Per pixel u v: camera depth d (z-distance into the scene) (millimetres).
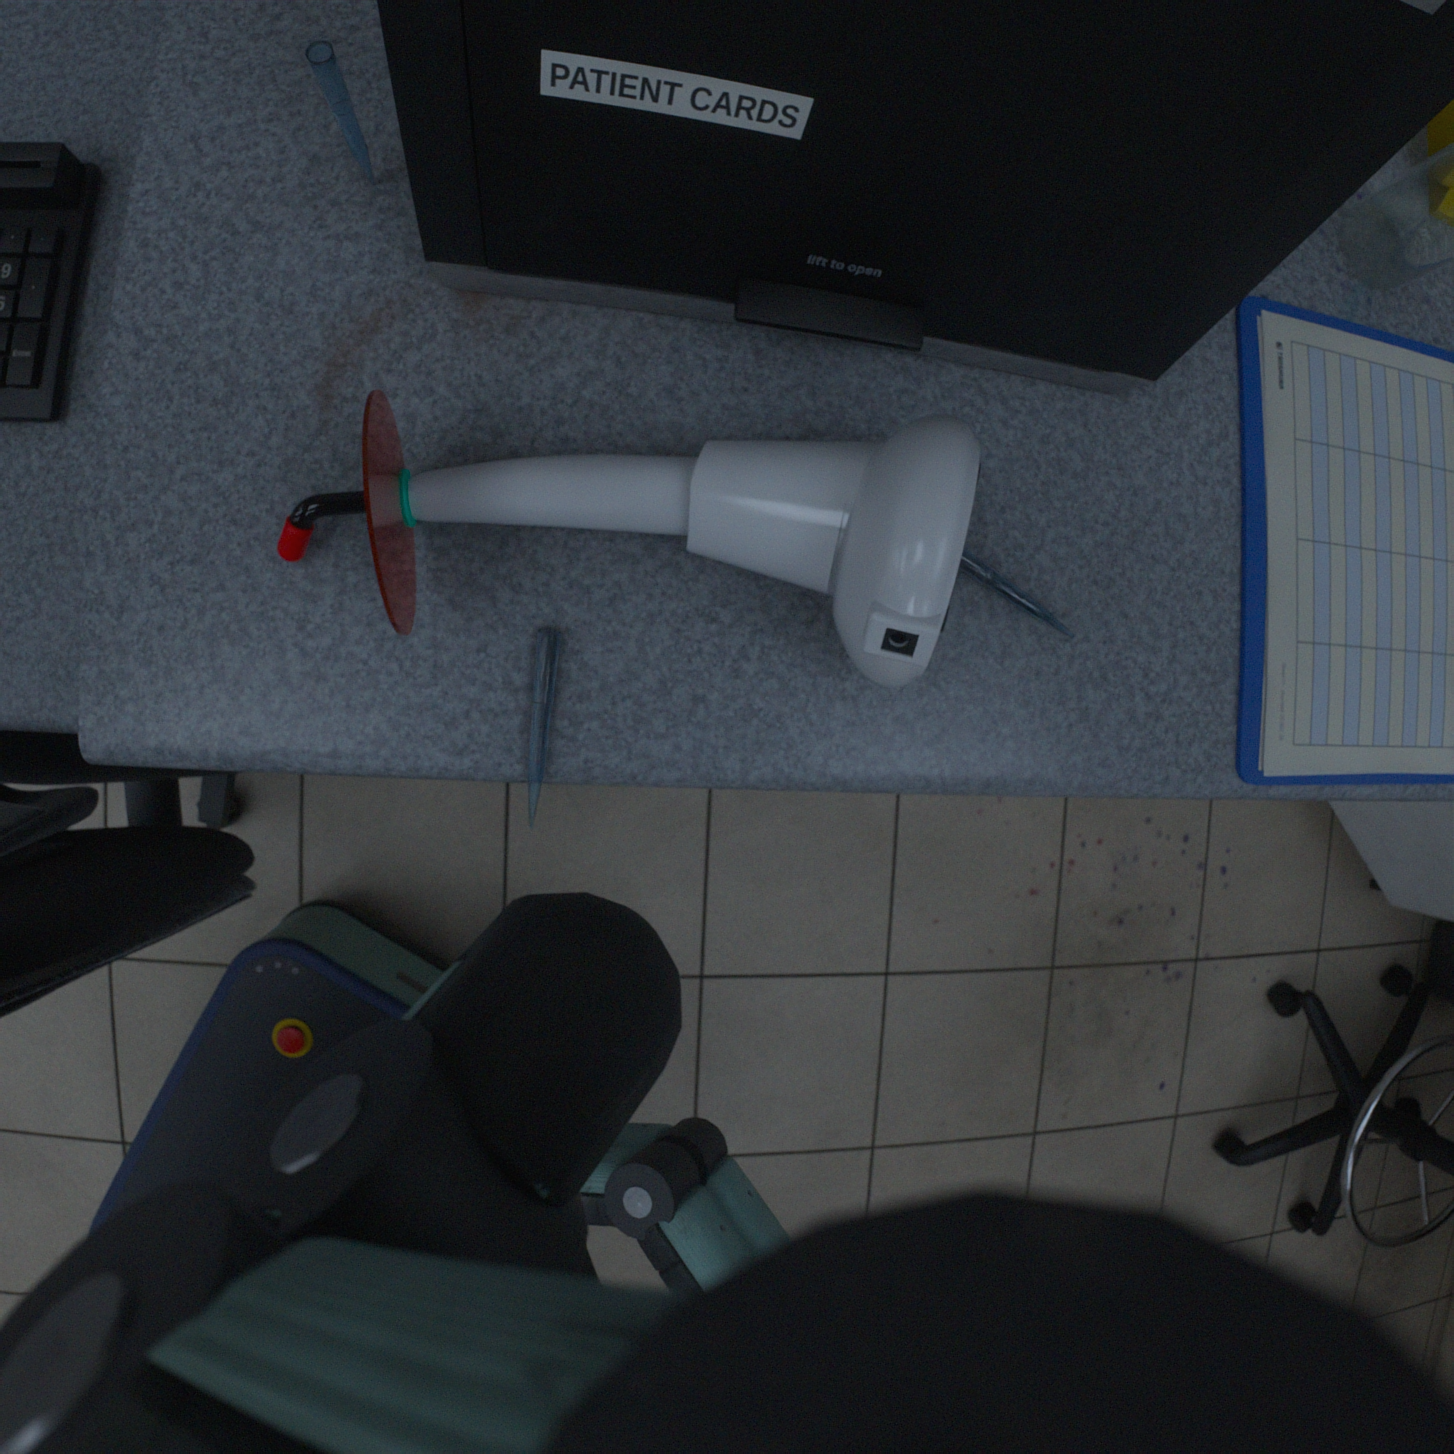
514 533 301
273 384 285
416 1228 58
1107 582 340
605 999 75
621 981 76
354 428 291
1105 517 339
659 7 183
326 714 293
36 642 406
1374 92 182
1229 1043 1408
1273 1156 1323
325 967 911
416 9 184
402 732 297
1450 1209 1220
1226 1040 1406
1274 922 1413
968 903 1311
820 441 278
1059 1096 1353
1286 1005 1375
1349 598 357
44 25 388
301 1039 899
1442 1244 1544
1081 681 339
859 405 320
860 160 227
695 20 186
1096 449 337
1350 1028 1457
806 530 267
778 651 318
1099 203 234
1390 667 362
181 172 275
